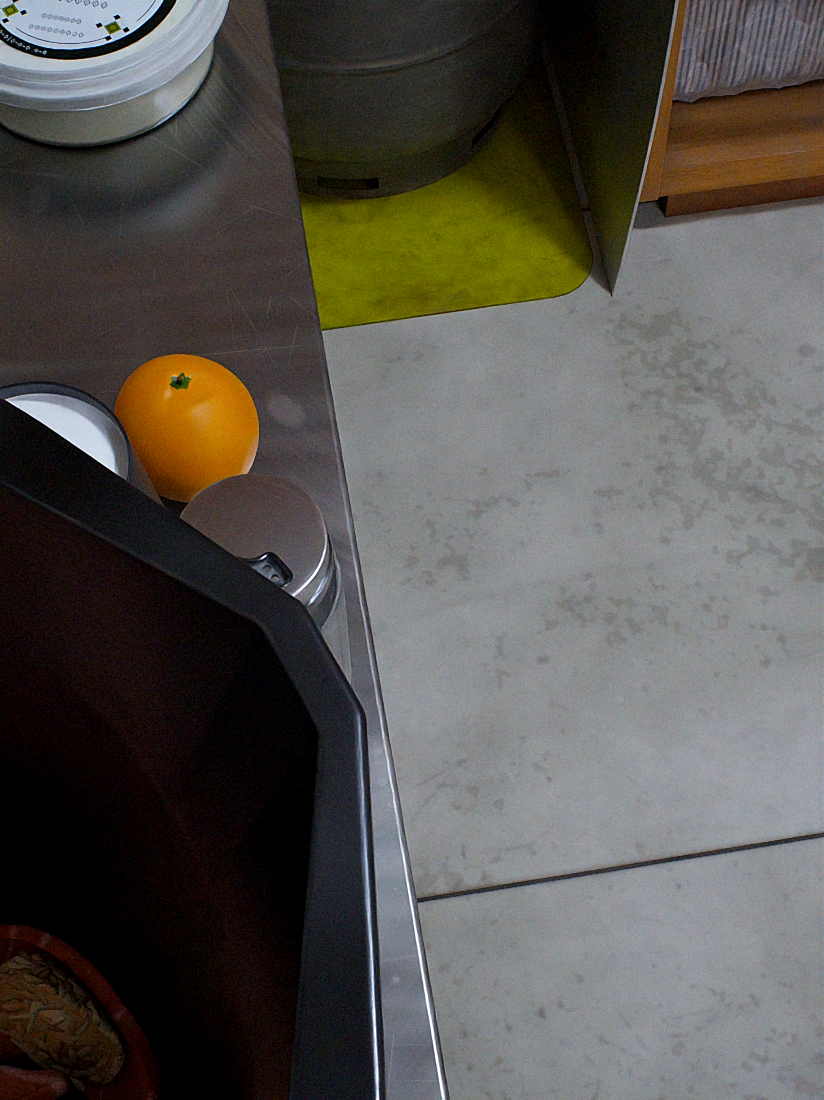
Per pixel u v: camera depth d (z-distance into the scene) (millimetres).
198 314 717
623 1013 1538
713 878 1588
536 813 1617
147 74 718
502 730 1652
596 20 1792
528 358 1825
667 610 1701
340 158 1811
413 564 1727
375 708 643
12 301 721
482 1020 1537
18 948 543
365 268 1871
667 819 1612
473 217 1897
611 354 1826
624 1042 1527
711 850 1601
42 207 741
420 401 1805
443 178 1920
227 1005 421
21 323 717
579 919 1574
